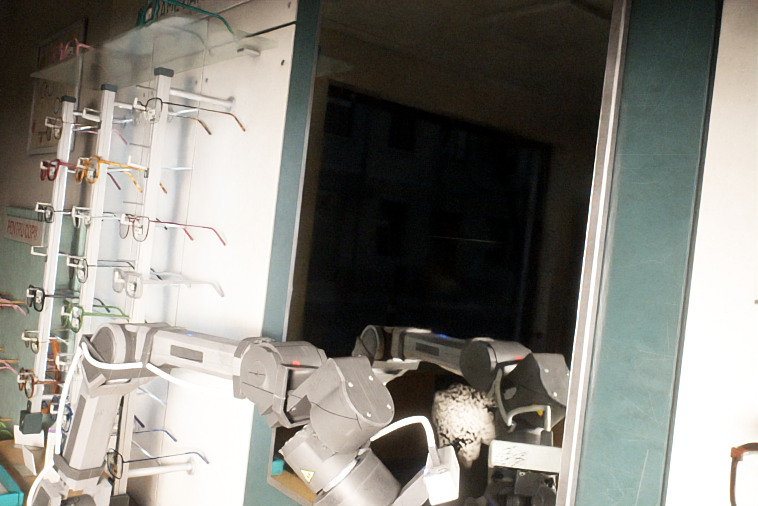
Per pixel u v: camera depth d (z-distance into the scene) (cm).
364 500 64.7
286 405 68.4
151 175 115.2
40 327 155.6
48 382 152.3
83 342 88.8
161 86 115.1
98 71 187.6
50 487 94.3
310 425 67.0
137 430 143.4
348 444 64.4
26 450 150.9
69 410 130.9
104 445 95.3
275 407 67.2
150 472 119.1
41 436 165.8
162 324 89.7
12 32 271.1
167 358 81.2
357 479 65.1
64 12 217.5
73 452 93.3
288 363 69.1
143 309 116.0
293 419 69.6
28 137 234.6
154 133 115.0
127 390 94.3
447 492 62.8
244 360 71.0
